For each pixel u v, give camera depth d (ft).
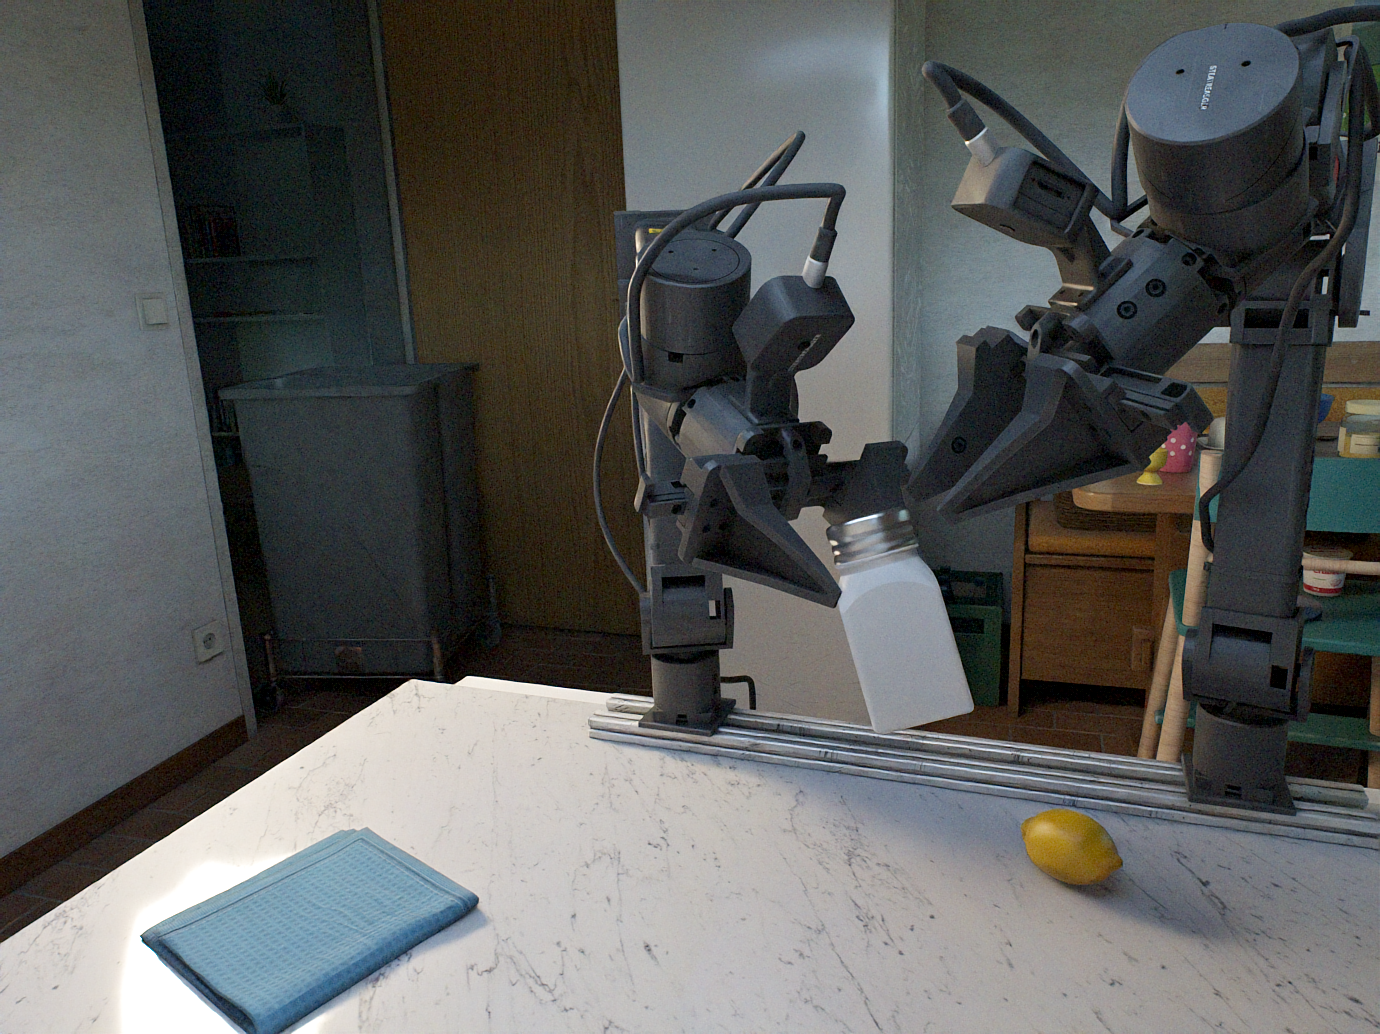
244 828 2.657
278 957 2.112
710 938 2.150
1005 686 8.901
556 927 2.207
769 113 7.048
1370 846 2.358
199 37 18.252
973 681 8.504
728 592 2.870
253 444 8.334
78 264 6.825
